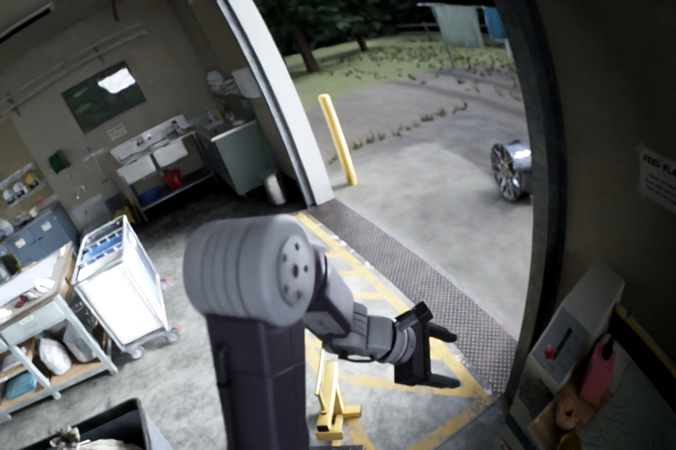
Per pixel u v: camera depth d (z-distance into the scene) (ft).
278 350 1.001
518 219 6.981
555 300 3.005
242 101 13.912
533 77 1.720
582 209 2.034
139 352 9.822
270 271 0.884
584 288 1.816
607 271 1.667
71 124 16.929
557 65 1.419
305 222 11.625
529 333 3.500
